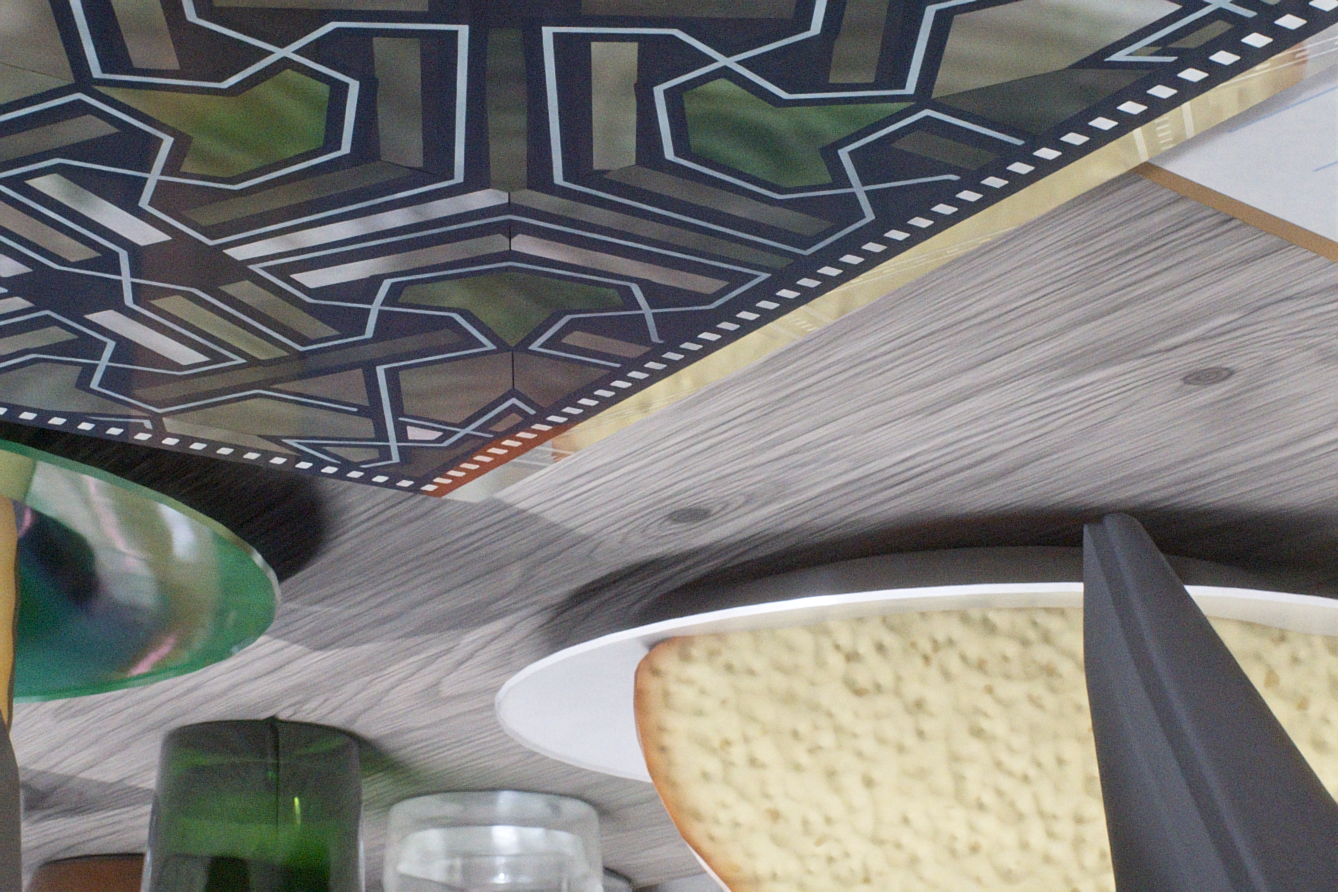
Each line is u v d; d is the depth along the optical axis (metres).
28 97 0.158
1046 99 0.159
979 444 0.449
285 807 0.833
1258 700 0.121
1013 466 0.462
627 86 0.157
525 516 0.493
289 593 0.552
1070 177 0.174
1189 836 0.118
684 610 0.569
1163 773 0.122
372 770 0.766
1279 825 0.113
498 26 0.149
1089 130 0.164
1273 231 0.345
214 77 0.156
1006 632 0.508
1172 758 0.119
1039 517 0.495
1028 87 0.157
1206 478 0.470
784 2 0.146
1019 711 0.505
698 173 0.170
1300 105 0.304
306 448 0.230
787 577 0.523
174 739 0.716
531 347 0.204
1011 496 0.481
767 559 0.526
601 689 0.559
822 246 0.183
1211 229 0.352
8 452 0.380
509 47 0.152
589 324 0.198
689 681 0.503
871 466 0.465
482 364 0.208
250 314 0.196
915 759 0.502
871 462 0.464
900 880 0.498
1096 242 0.356
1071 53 0.153
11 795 0.142
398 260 0.185
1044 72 0.155
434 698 0.663
